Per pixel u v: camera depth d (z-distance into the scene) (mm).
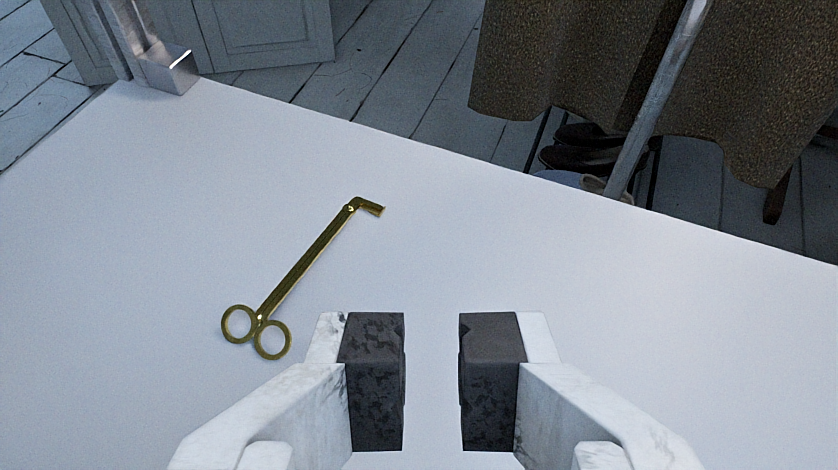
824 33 718
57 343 405
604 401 72
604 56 887
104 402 380
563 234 476
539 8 810
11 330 411
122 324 416
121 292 432
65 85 1701
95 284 436
